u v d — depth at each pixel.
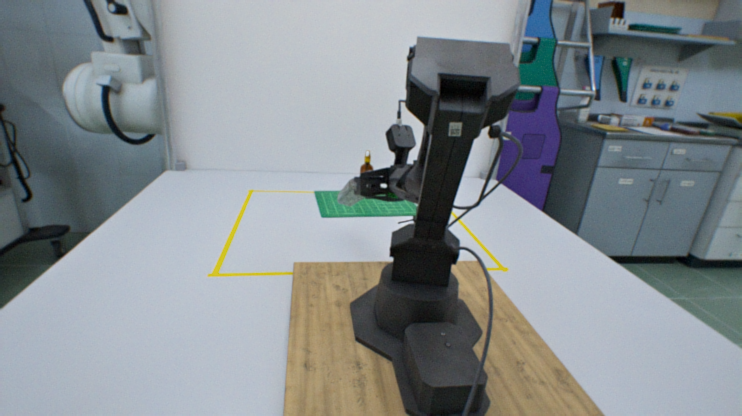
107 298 0.672
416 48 0.367
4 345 0.556
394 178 0.687
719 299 2.359
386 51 1.349
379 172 0.731
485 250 0.956
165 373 0.530
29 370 0.518
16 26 2.107
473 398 0.466
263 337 0.611
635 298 0.800
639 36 2.347
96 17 1.650
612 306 0.766
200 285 0.729
